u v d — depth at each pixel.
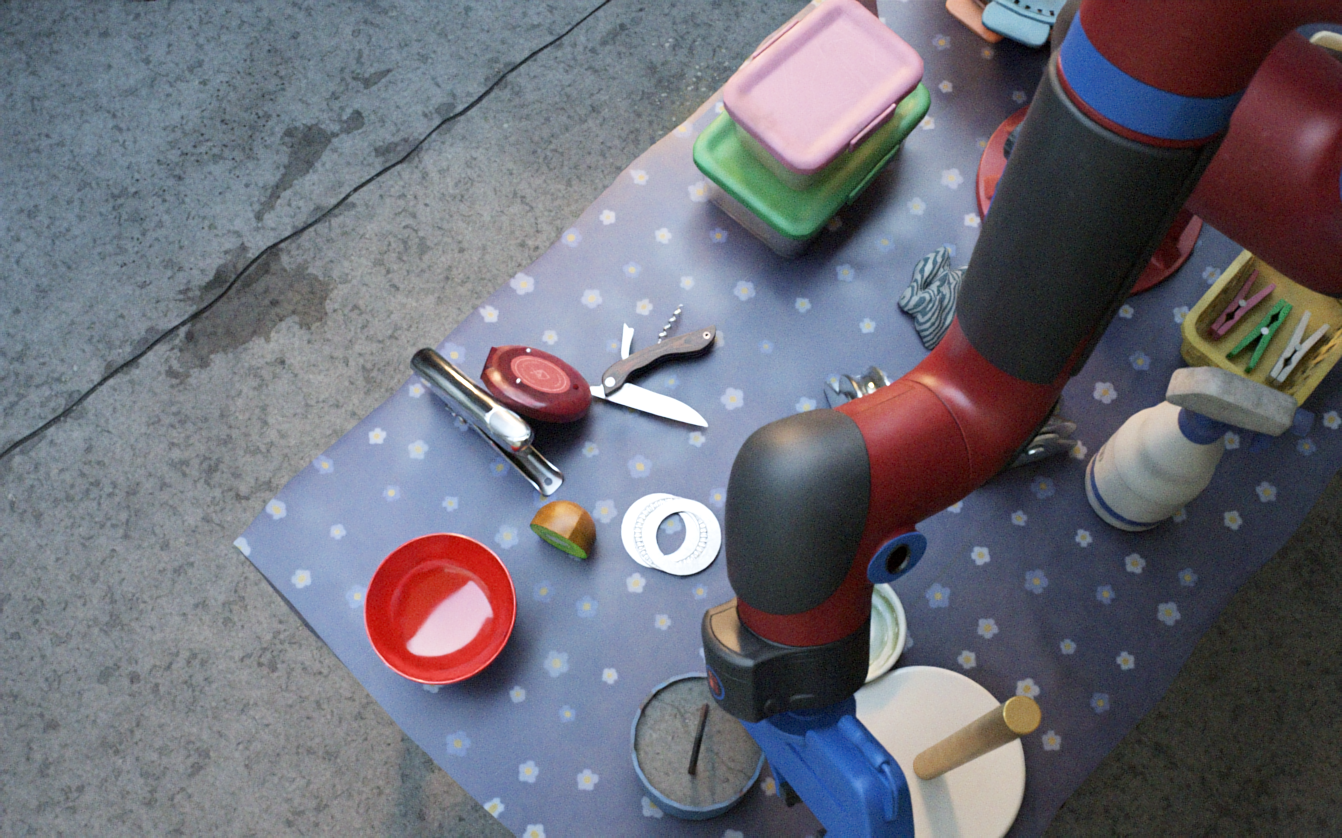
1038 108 0.694
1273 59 0.898
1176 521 1.196
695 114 1.324
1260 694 1.904
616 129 2.184
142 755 1.870
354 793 1.856
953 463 0.835
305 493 1.200
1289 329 1.250
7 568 1.952
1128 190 0.677
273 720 1.886
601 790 1.121
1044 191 0.703
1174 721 1.892
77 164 2.160
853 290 1.264
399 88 2.206
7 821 1.841
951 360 0.848
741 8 2.258
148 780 1.860
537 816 1.114
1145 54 0.626
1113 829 1.846
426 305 2.085
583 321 1.253
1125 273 0.729
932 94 1.331
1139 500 1.118
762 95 1.173
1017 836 1.111
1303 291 1.262
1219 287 1.207
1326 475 1.211
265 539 1.186
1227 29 0.603
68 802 1.849
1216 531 1.193
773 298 1.261
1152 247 0.722
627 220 1.286
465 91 2.204
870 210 1.290
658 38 2.238
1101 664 1.156
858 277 1.268
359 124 2.184
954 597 1.173
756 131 1.159
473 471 1.207
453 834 1.840
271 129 2.181
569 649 1.158
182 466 2.001
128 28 2.241
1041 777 1.126
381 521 1.192
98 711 1.889
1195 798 1.859
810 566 0.798
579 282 1.265
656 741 1.026
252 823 1.843
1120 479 1.119
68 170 2.157
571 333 1.249
